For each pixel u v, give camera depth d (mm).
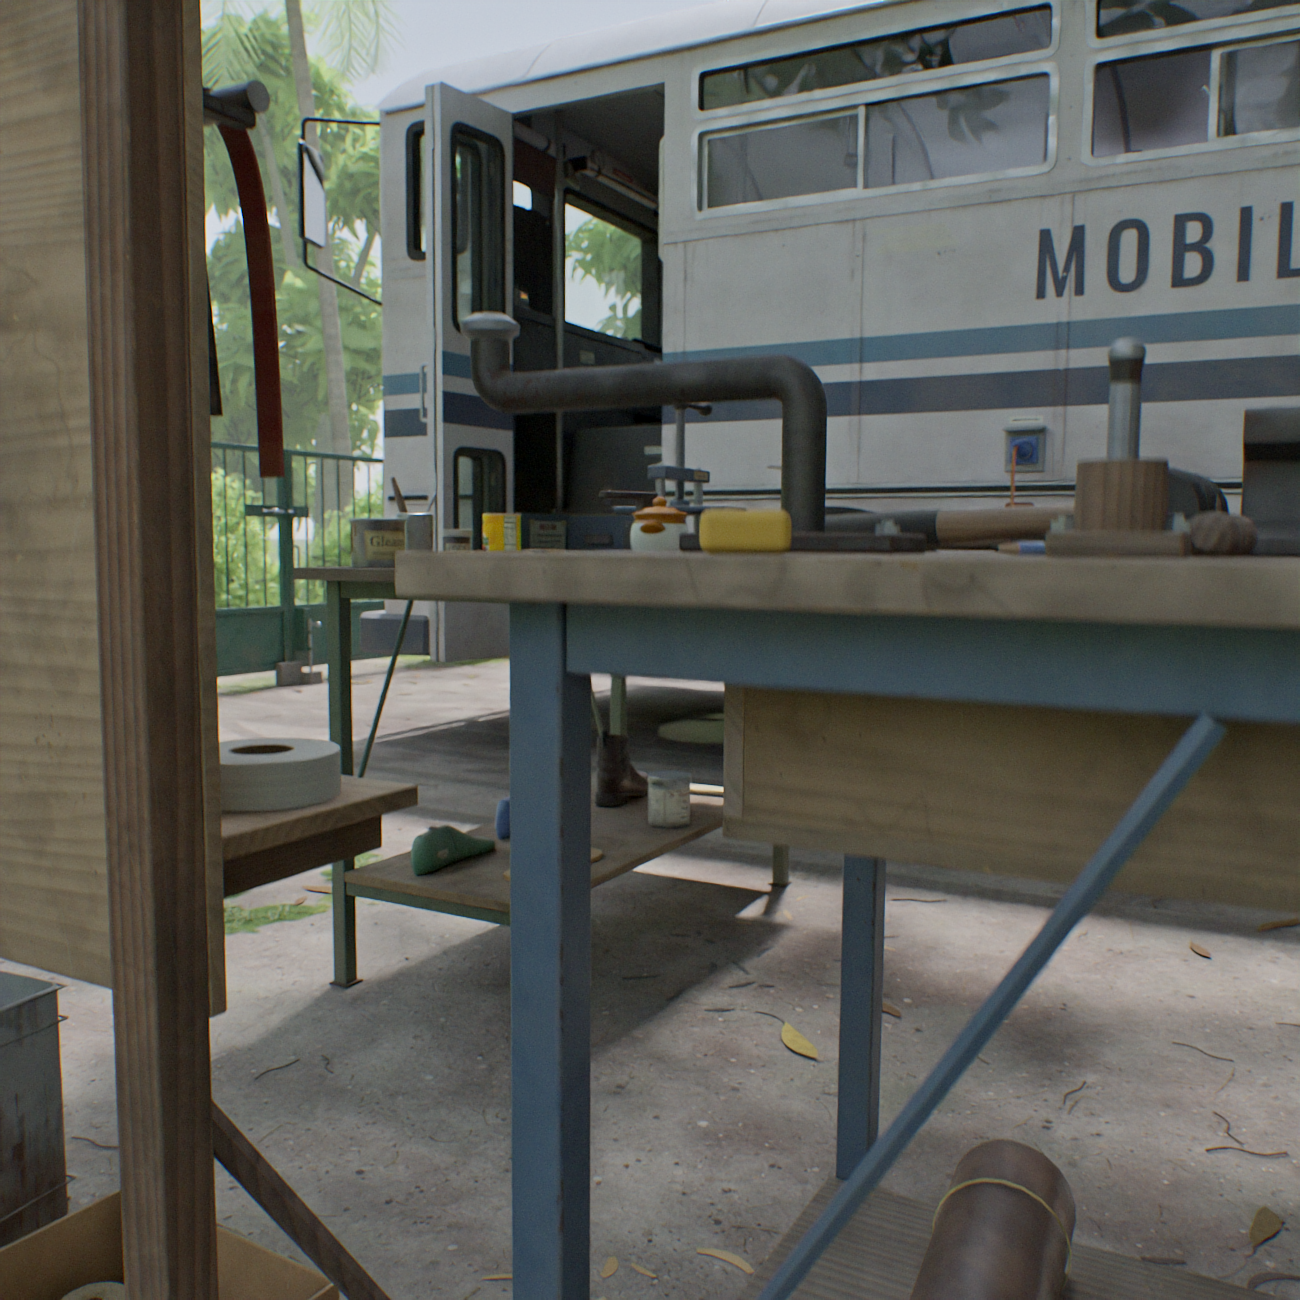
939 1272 806
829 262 3937
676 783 2528
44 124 817
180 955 782
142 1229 791
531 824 603
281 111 20152
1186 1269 1358
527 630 595
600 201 6182
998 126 5589
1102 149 5568
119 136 717
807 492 728
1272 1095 1796
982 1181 915
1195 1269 1358
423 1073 1855
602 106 5549
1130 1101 1776
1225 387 3405
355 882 2172
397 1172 1561
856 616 516
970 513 819
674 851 3216
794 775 614
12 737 889
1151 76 5079
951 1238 846
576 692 602
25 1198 1289
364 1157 1599
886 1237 1005
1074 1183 1544
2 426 865
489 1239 1412
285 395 22612
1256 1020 2084
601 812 2689
